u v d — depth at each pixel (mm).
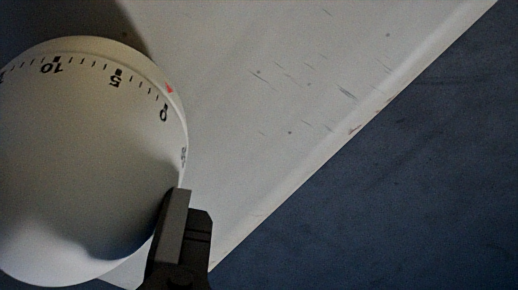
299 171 200
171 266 106
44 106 120
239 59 168
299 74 172
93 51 136
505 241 1529
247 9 157
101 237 119
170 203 131
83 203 115
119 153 122
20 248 113
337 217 1456
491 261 1586
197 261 118
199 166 196
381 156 1318
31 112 119
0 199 113
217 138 188
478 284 1658
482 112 1237
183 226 122
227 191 204
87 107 122
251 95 176
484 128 1267
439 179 1370
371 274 1618
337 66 170
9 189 113
